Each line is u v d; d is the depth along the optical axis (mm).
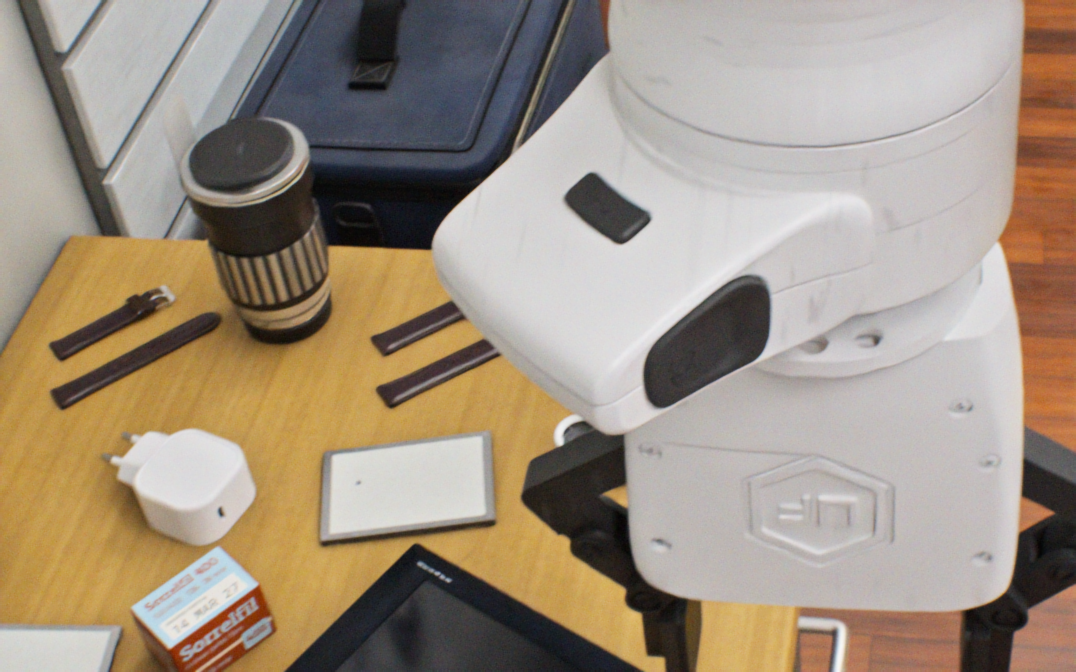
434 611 917
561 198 373
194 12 1373
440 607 918
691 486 443
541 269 363
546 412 1056
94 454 1076
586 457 477
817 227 350
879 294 370
